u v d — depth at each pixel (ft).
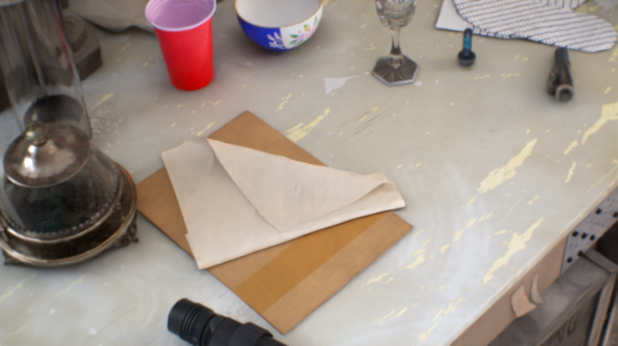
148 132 4.341
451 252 3.801
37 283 3.797
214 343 3.407
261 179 4.062
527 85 4.425
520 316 4.156
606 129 4.211
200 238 3.877
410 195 4.011
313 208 3.949
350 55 4.624
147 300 3.718
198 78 4.456
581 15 4.719
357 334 3.568
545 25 4.660
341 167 4.137
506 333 4.102
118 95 4.519
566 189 3.989
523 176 4.050
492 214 3.920
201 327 3.440
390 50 4.635
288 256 3.808
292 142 4.229
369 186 3.965
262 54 4.662
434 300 3.652
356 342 3.545
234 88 4.508
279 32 4.444
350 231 3.877
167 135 4.321
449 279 3.714
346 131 4.281
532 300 4.047
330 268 3.758
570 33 4.636
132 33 4.828
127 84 4.568
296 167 4.046
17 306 3.725
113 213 3.865
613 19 4.721
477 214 3.924
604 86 4.397
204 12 4.419
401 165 4.127
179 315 3.476
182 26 4.508
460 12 4.758
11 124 4.427
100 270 3.827
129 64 4.666
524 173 4.061
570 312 4.157
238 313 3.657
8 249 3.769
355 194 3.960
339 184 3.992
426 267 3.758
